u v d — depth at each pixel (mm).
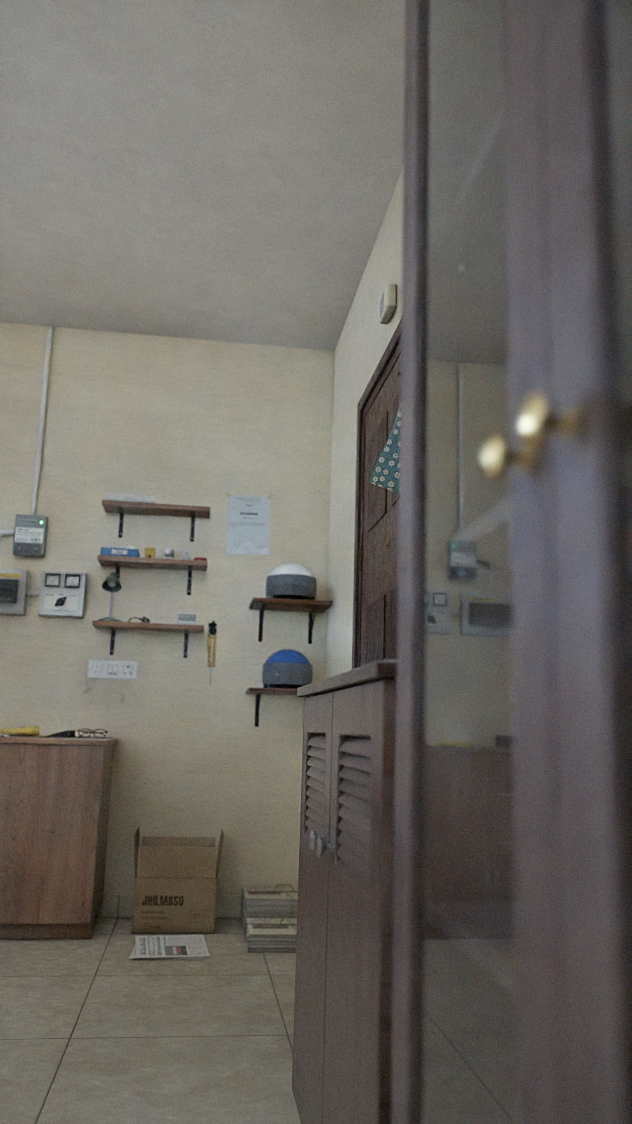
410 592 937
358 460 3457
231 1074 2154
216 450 4273
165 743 3988
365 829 1276
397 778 950
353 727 1401
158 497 4191
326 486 4316
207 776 3987
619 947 453
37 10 2367
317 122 2772
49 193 3190
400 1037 877
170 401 4286
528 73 655
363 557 3321
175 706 4024
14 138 2893
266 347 4406
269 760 4037
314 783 1851
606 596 487
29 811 3434
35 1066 2166
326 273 3693
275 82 2605
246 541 4207
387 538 2872
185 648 4073
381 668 1179
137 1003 2674
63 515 4114
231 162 2983
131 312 4100
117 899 3835
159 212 3288
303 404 4377
